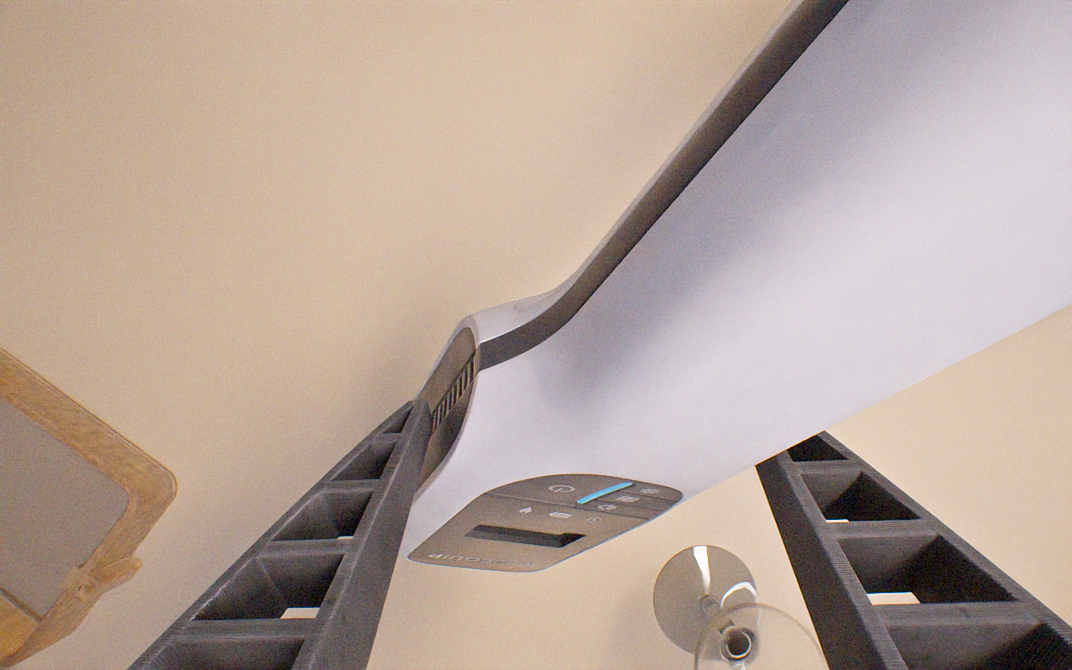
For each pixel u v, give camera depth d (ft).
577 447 0.304
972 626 0.231
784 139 0.189
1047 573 1.100
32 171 1.119
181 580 1.056
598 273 0.298
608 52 1.173
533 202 1.140
